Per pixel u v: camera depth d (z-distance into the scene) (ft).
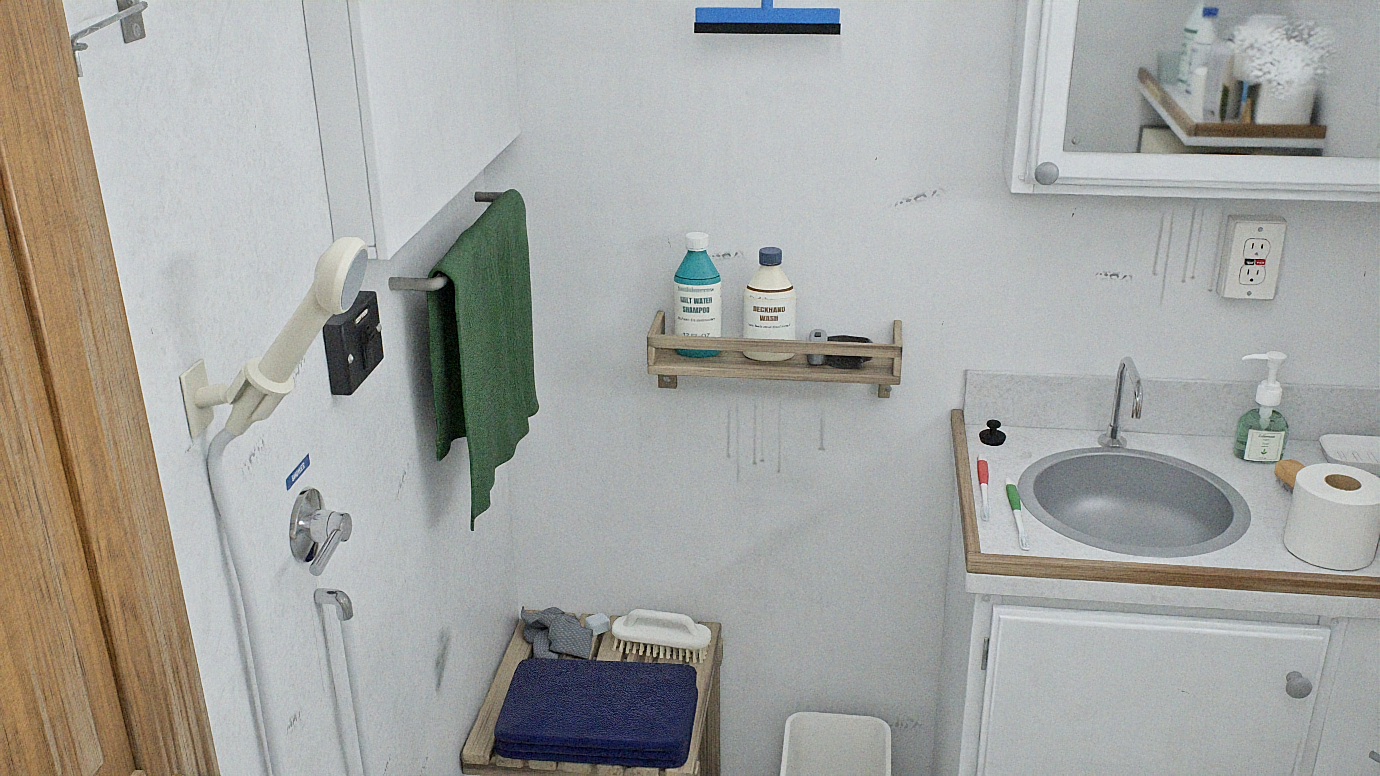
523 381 6.613
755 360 6.563
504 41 6.117
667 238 6.608
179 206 3.682
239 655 4.170
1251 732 5.607
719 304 6.515
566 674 6.827
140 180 3.478
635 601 7.548
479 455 5.800
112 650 3.184
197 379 3.797
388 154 4.700
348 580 5.052
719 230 6.552
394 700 5.632
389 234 4.746
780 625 7.480
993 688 5.700
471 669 6.775
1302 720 5.548
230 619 4.098
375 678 5.391
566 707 6.572
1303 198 5.666
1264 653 5.439
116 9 3.333
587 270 6.739
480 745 6.571
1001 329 6.564
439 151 5.259
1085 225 6.289
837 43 6.096
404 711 5.767
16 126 2.711
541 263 6.758
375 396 5.249
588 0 6.172
